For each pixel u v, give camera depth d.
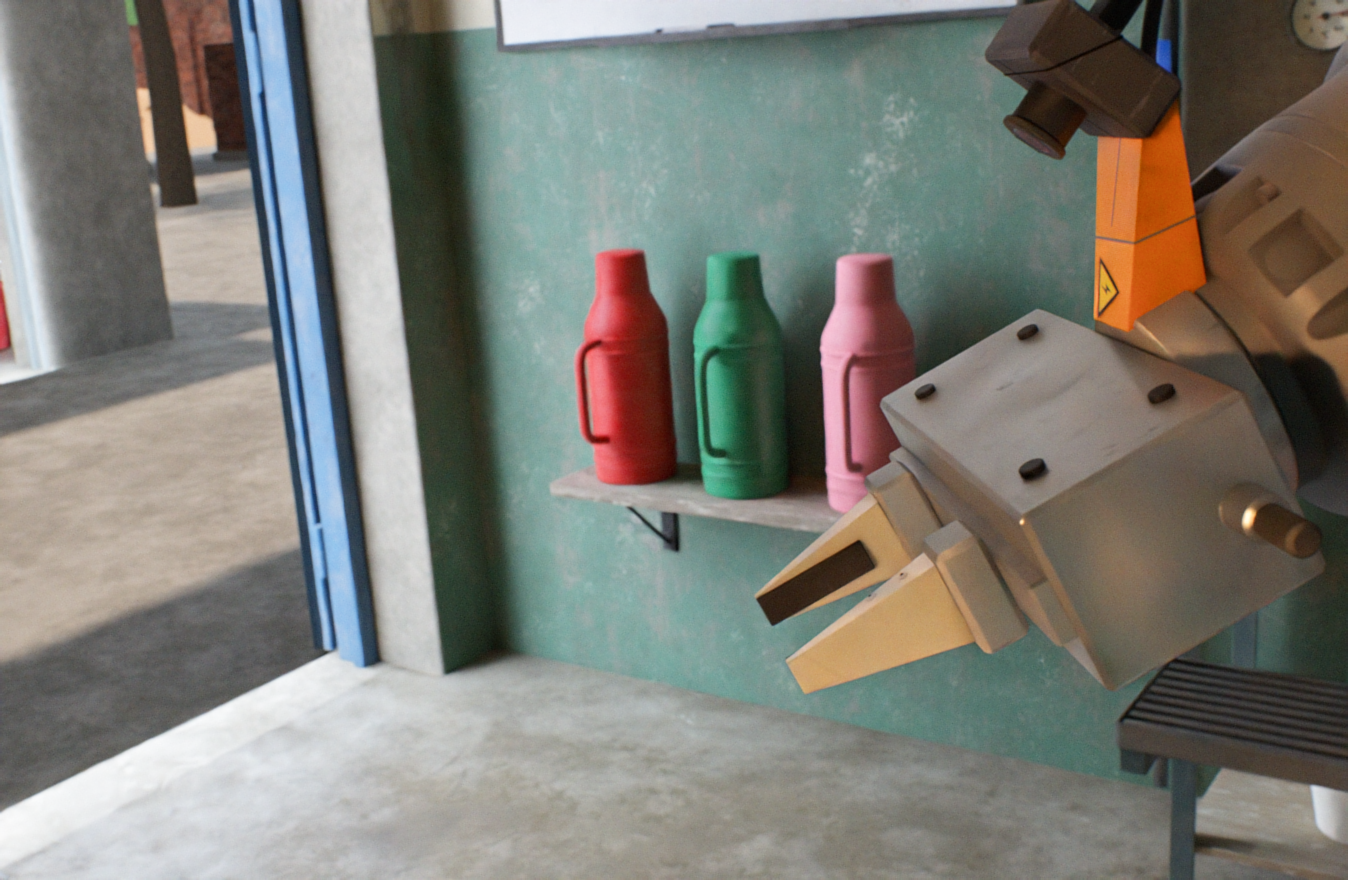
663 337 2.414
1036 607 0.323
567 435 2.695
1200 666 1.772
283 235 2.756
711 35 2.255
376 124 2.569
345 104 2.599
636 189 2.479
